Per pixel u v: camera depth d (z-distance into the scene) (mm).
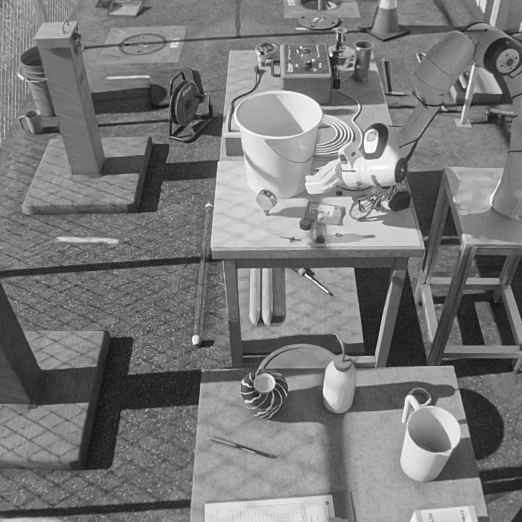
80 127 3087
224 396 1548
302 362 2088
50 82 2904
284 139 1882
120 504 2121
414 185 3319
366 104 2482
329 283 2605
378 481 1383
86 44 4559
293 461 1422
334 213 2008
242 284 2609
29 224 3150
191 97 3624
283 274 2645
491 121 3720
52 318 2712
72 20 4873
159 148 3590
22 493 2147
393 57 4330
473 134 3653
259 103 2059
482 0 4630
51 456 2174
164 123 3773
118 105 3933
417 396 1537
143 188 3335
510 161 1957
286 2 5016
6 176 3439
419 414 1352
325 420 1496
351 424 1487
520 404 2371
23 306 2763
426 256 2531
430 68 1649
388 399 1533
